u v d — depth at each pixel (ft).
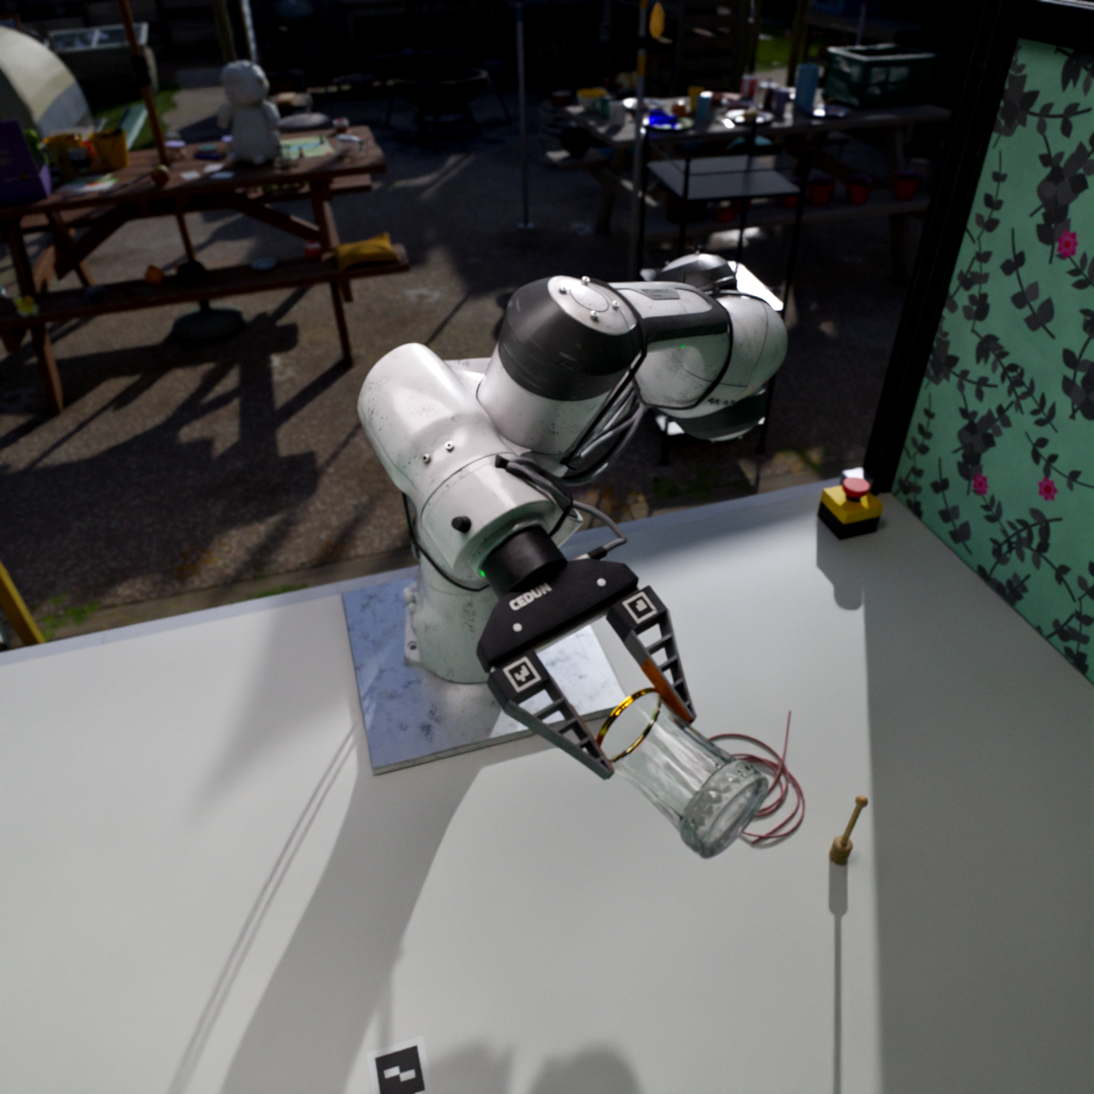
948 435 4.001
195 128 23.874
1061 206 3.121
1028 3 2.913
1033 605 3.684
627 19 22.426
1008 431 3.625
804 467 9.476
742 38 18.233
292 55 25.531
